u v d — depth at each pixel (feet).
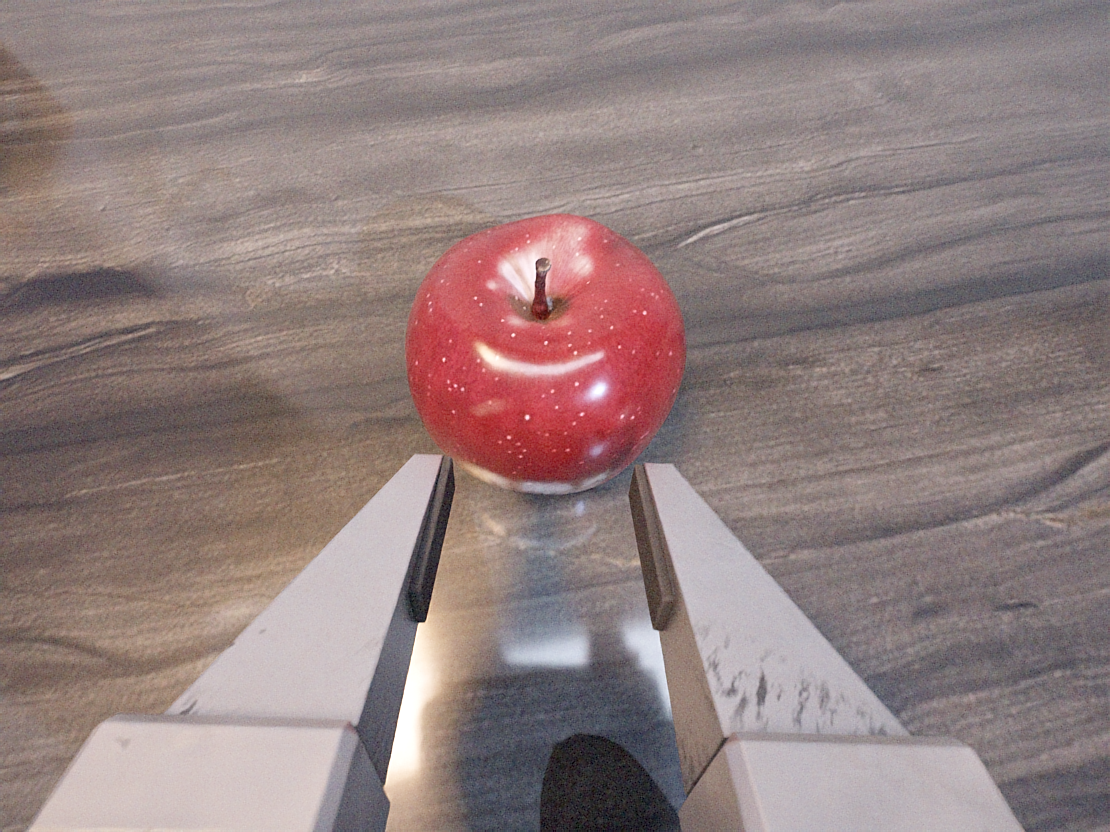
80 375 0.634
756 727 0.184
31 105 0.842
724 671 0.203
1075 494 0.562
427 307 0.356
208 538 0.551
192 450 0.592
